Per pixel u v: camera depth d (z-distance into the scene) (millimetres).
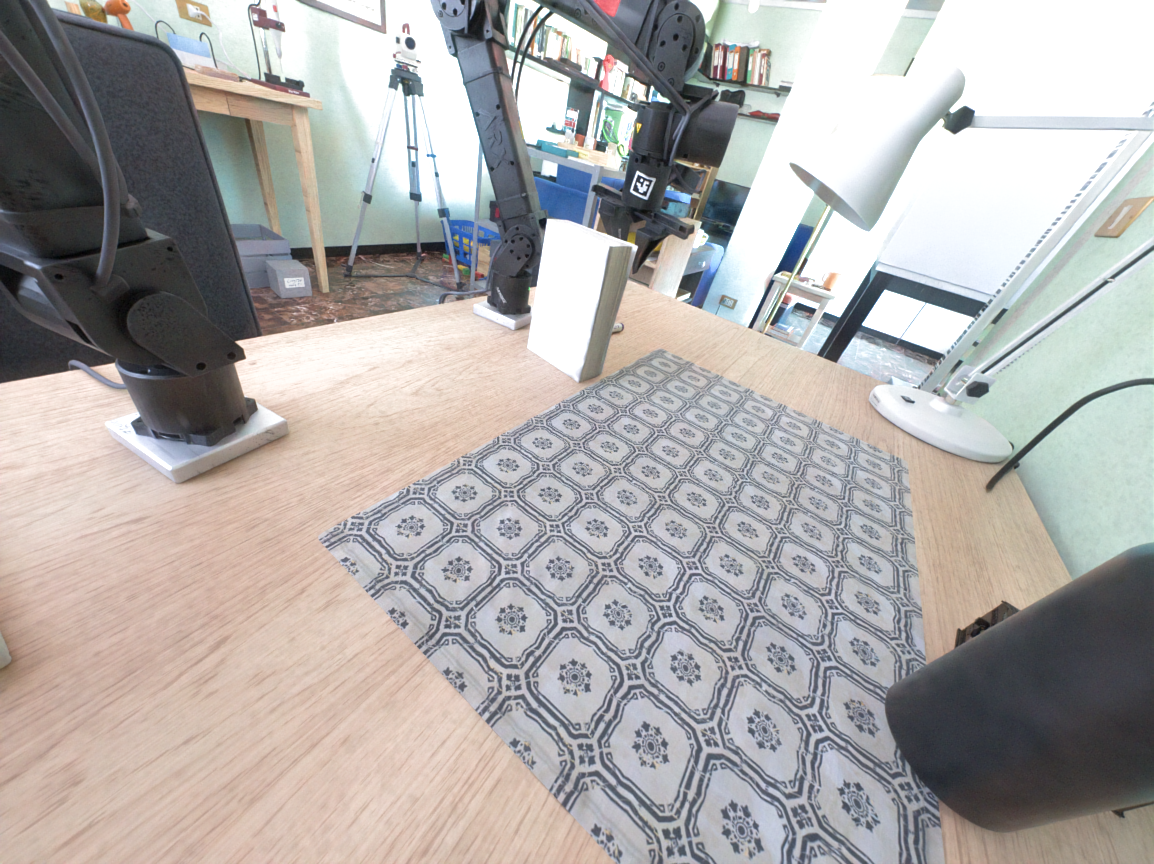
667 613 288
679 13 417
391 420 396
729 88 5274
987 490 536
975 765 209
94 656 203
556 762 207
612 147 2104
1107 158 862
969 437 598
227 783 177
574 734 218
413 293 2573
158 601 228
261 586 246
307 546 273
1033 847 222
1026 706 192
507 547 305
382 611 249
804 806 214
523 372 529
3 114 174
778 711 250
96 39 483
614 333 712
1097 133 1000
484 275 3141
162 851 159
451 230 3224
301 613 239
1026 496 545
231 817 170
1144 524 427
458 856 174
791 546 370
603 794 200
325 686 213
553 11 469
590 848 185
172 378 272
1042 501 577
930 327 3963
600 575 302
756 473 453
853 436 582
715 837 196
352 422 382
